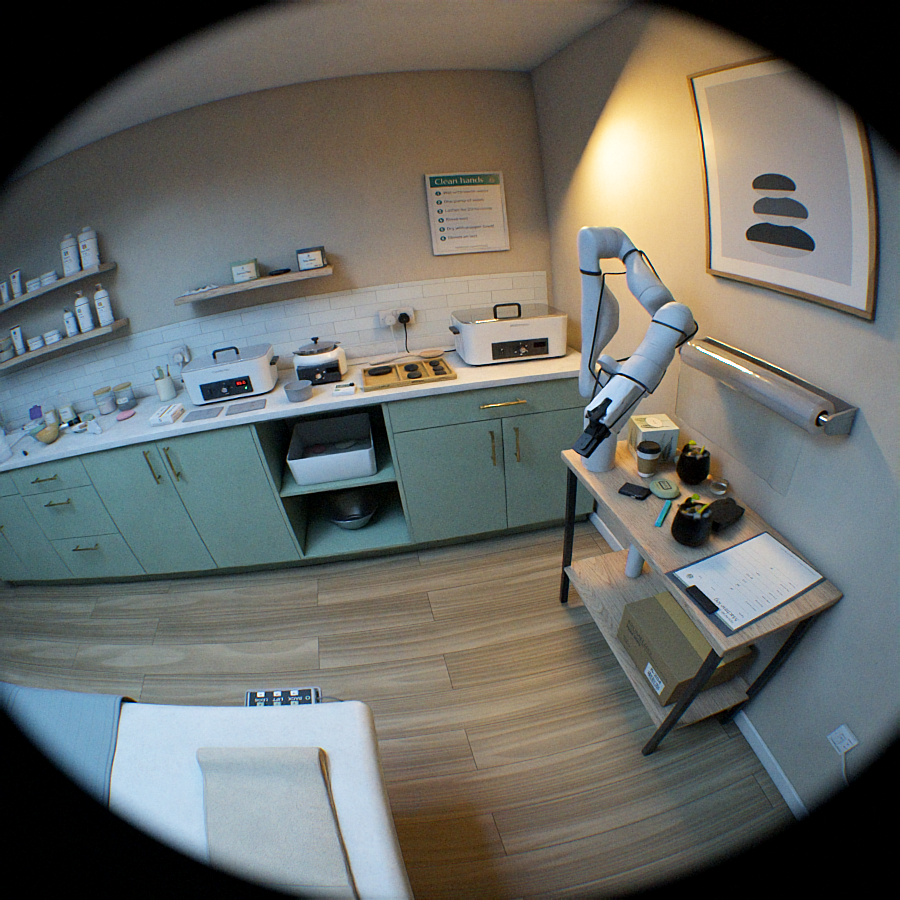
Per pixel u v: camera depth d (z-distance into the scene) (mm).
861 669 690
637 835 839
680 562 975
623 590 1564
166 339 1931
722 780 956
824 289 718
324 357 1840
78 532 1738
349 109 1560
